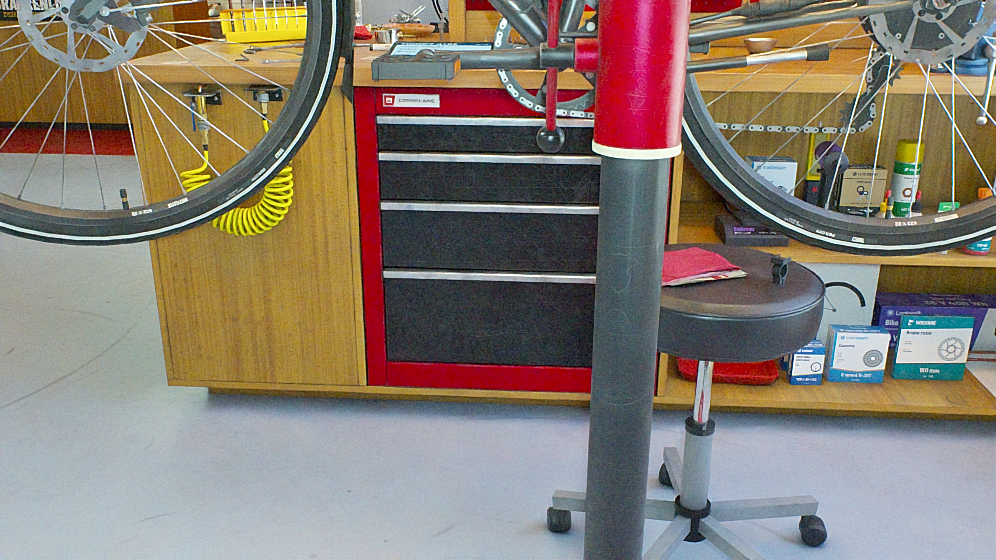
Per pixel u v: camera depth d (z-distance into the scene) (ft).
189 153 6.669
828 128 4.087
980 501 6.251
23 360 8.340
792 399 7.056
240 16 8.081
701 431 5.187
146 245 11.683
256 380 7.280
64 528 5.895
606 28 2.524
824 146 6.786
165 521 5.975
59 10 3.800
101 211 4.346
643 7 2.442
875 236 4.071
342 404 7.554
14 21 18.676
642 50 2.480
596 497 3.040
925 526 5.971
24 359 8.361
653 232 2.700
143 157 6.703
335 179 6.662
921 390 7.216
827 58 3.626
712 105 7.817
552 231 6.722
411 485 6.400
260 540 5.786
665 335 4.552
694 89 3.906
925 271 8.196
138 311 9.508
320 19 4.262
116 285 10.256
